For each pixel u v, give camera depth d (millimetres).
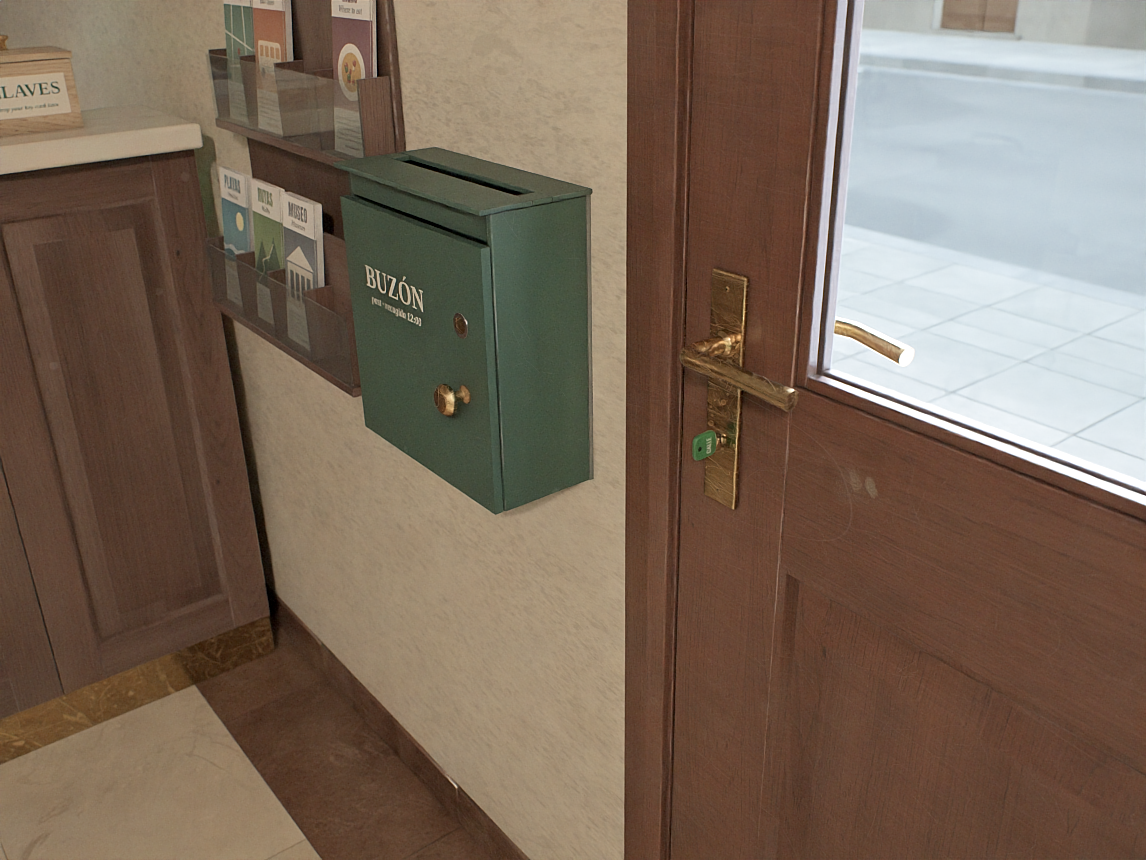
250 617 2167
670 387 1049
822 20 807
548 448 1152
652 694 1218
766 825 1140
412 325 1169
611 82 1007
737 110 893
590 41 1015
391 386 1253
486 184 1210
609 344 1121
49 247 1712
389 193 1153
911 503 862
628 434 1119
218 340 1935
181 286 1861
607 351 1127
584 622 1316
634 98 971
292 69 1464
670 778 1259
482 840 1746
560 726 1440
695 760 1207
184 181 1806
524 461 1137
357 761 1948
